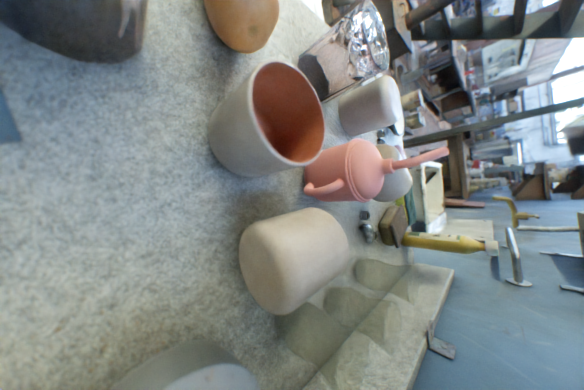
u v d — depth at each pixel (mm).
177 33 164
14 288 101
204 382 102
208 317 165
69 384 111
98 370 119
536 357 265
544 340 290
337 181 205
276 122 207
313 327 253
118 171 132
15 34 107
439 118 6048
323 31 320
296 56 269
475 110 5335
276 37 245
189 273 158
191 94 169
